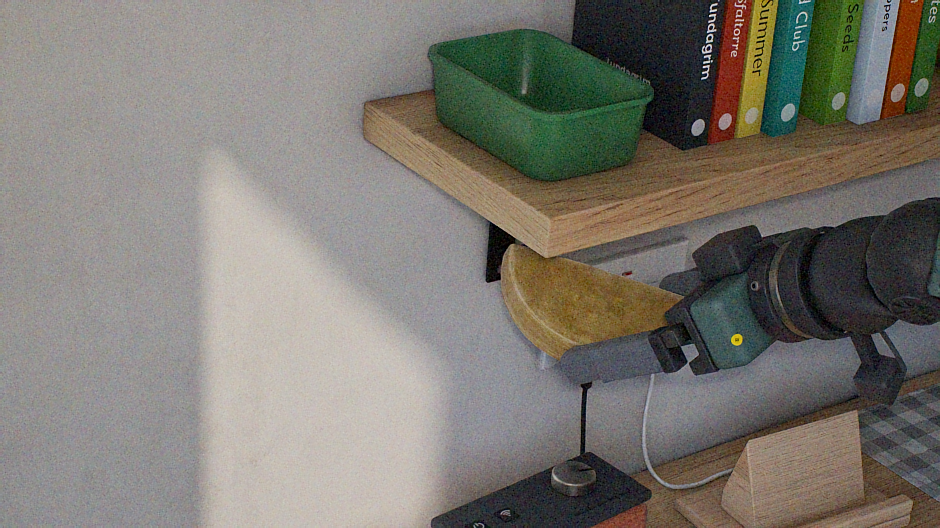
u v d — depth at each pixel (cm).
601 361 124.8
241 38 125.2
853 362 179.2
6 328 123.7
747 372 170.5
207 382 135.1
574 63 130.0
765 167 127.0
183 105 124.7
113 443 132.5
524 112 119.7
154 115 123.7
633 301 131.7
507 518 140.5
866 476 168.2
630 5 129.7
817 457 158.8
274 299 135.6
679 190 122.9
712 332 117.9
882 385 118.7
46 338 125.8
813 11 132.7
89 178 122.8
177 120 124.9
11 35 115.5
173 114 124.5
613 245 153.7
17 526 130.5
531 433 157.1
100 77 120.3
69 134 120.6
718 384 168.7
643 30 129.1
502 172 123.2
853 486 161.2
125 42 120.3
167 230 127.9
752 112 130.8
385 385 145.3
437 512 154.3
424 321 145.0
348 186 135.4
